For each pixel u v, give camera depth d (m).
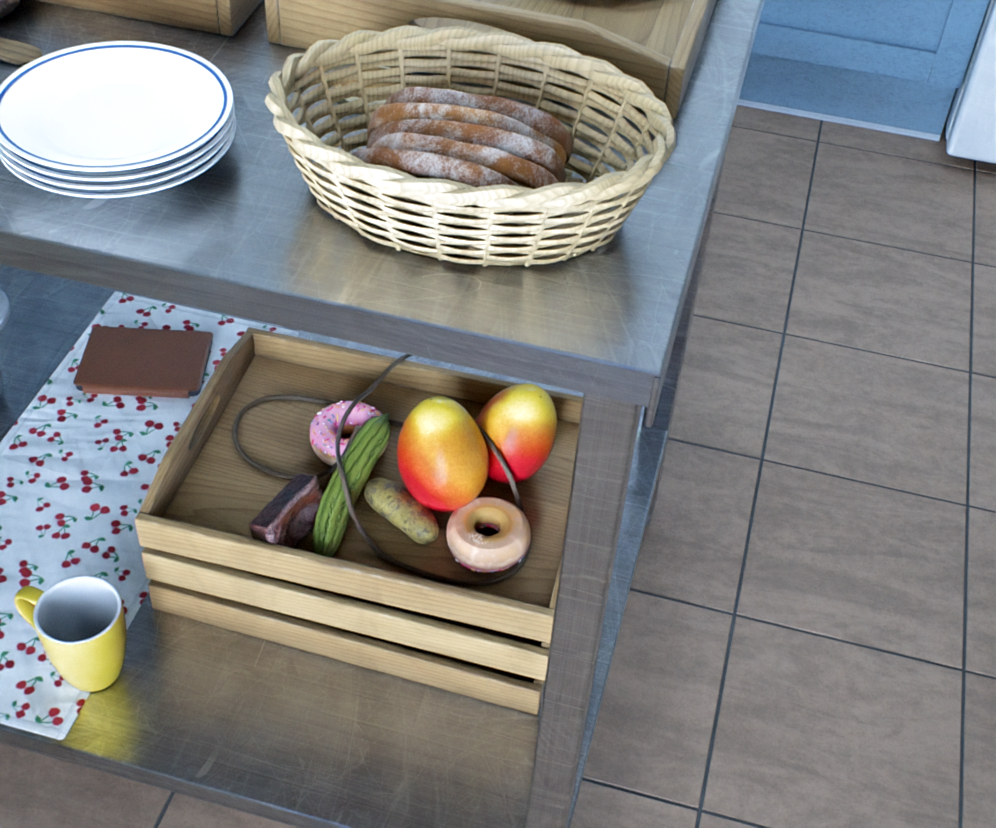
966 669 1.748
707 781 1.615
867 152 2.606
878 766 1.639
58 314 1.864
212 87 0.919
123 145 0.882
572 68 0.894
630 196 0.822
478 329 0.806
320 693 1.444
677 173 0.933
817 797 1.605
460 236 0.864
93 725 1.404
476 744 1.407
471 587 1.391
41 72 0.923
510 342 0.801
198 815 1.555
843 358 2.172
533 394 1.425
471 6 0.967
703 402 2.085
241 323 1.866
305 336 1.853
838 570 1.856
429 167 0.792
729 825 1.574
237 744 1.395
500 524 1.415
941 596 1.831
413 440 1.390
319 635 1.452
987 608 1.820
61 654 1.359
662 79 0.961
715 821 1.577
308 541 1.426
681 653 1.746
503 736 1.415
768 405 2.086
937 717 1.692
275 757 1.386
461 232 0.810
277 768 1.378
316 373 1.612
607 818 1.574
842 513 1.932
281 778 1.370
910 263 2.360
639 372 0.789
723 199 2.474
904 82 2.585
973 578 1.856
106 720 1.409
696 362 2.151
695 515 1.917
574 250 0.845
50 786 1.573
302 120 0.890
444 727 1.420
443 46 0.913
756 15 1.100
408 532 1.415
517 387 1.437
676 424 2.048
